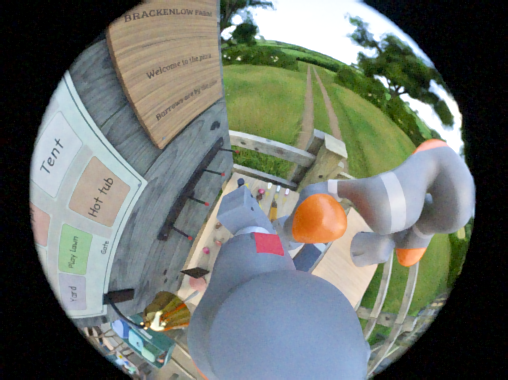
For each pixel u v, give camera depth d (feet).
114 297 0.298
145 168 0.602
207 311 0.183
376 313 1.257
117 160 0.381
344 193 0.867
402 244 0.749
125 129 0.367
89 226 0.248
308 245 3.894
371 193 0.555
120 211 0.464
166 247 1.006
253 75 13.708
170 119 0.572
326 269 1.714
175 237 1.138
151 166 0.649
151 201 0.729
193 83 0.567
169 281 1.113
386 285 1.642
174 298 0.678
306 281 0.205
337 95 14.439
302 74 16.863
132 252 0.581
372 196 0.545
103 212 0.344
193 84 0.573
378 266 3.530
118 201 0.442
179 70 0.409
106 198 0.358
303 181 2.561
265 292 0.174
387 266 2.030
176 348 1.856
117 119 0.294
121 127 0.339
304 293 0.167
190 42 0.302
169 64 0.326
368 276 1.529
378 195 0.506
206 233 1.940
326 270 1.706
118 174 0.410
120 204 0.459
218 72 0.698
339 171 2.042
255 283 0.200
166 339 1.495
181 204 1.085
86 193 0.229
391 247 1.101
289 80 12.835
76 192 0.169
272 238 0.459
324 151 1.676
